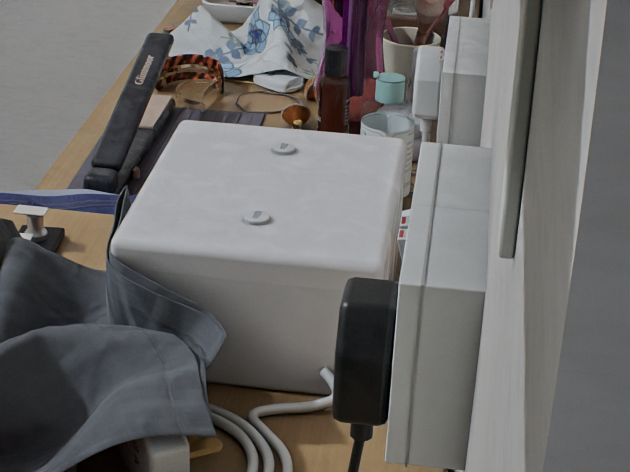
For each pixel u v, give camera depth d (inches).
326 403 32.87
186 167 36.34
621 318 6.69
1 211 42.03
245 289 32.59
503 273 14.98
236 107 64.43
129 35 88.52
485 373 17.60
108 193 53.16
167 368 30.93
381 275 32.05
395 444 22.67
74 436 29.44
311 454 31.49
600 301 6.67
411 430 22.51
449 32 45.16
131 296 32.47
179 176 35.81
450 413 22.27
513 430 10.14
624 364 6.80
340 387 22.68
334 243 32.76
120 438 28.46
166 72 66.26
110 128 55.71
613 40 6.10
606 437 7.00
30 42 89.58
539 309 8.67
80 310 35.99
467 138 42.54
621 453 7.03
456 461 22.66
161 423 28.89
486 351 18.08
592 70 6.47
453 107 42.16
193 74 67.03
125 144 54.93
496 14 33.49
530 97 12.02
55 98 91.11
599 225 6.49
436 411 22.29
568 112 7.76
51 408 30.68
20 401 30.05
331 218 33.96
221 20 75.34
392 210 34.71
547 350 7.67
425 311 21.52
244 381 33.72
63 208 51.62
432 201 24.01
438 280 21.49
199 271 32.52
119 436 28.52
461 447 22.53
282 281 32.35
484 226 23.27
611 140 6.30
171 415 29.16
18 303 34.14
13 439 30.09
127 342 31.49
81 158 58.50
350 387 22.64
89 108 91.11
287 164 36.77
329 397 32.93
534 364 8.62
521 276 11.21
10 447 30.24
